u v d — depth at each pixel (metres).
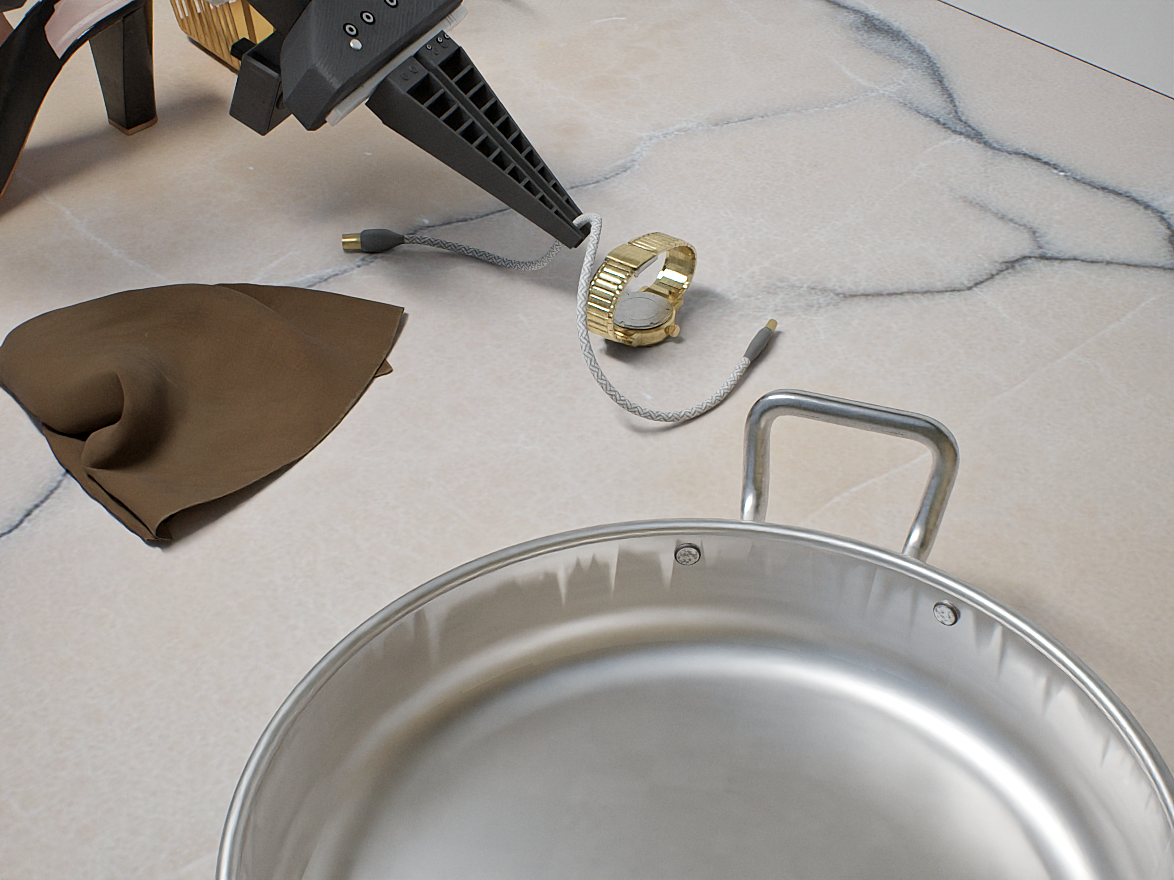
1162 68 1.126
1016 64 1.169
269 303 0.954
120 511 0.823
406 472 0.852
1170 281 0.970
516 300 0.964
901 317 0.947
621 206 1.038
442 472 0.852
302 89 0.867
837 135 1.099
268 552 0.809
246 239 1.016
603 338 0.935
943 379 0.904
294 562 0.804
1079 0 1.154
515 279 0.980
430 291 0.972
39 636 0.769
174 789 0.702
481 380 0.908
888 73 1.162
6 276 0.989
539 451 0.863
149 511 0.807
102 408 0.853
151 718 0.731
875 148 1.086
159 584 0.794
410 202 1.045
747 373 0.910
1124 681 0.740
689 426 0.877
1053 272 0.978
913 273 0.979
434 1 0.918
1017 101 1.130
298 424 0.874
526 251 1.002
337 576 0.796
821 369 0.912
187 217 1.035
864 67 1.169
